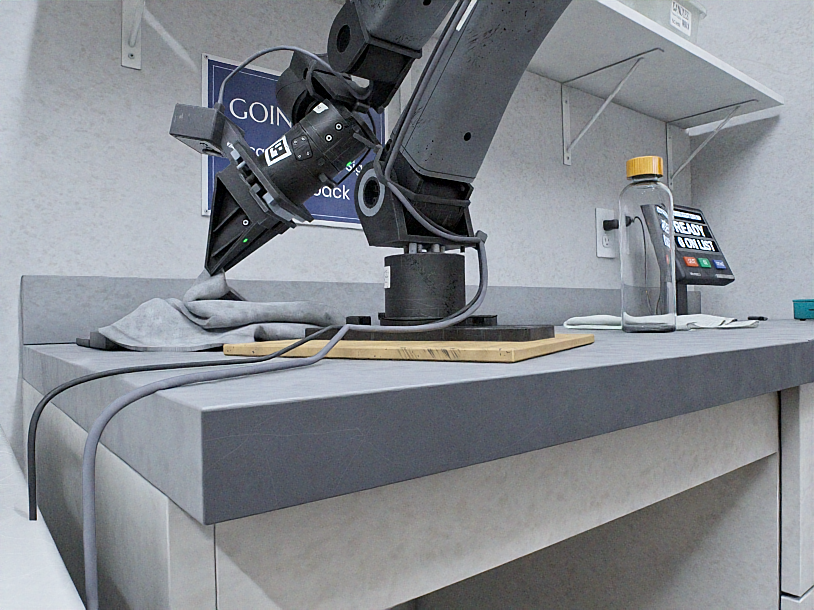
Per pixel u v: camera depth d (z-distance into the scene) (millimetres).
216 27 826
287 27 894
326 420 211
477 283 1128
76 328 693
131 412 256
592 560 725
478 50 396
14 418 668
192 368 327
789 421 554
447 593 936
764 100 1406
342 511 262
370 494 271
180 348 491
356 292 937
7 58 670
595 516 377
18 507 273
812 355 510
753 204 1524
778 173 1475
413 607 997
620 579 694
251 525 236
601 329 919
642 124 1505
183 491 200
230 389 230
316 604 253
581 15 997
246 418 193
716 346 443
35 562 210
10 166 671
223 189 586
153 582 232
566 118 1304
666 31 1084
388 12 472
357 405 219
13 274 671
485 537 316
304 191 574
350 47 512
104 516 306
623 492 397
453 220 483
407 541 284
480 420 258
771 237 1490
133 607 259
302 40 909
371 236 465
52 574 200
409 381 249
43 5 693
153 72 772
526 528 336
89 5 724
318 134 555
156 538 227
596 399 310
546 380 285
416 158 439
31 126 684
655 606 658
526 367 303
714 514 608
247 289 826
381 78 543
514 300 1161
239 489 191
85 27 721
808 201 1422
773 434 555
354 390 222
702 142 1629
